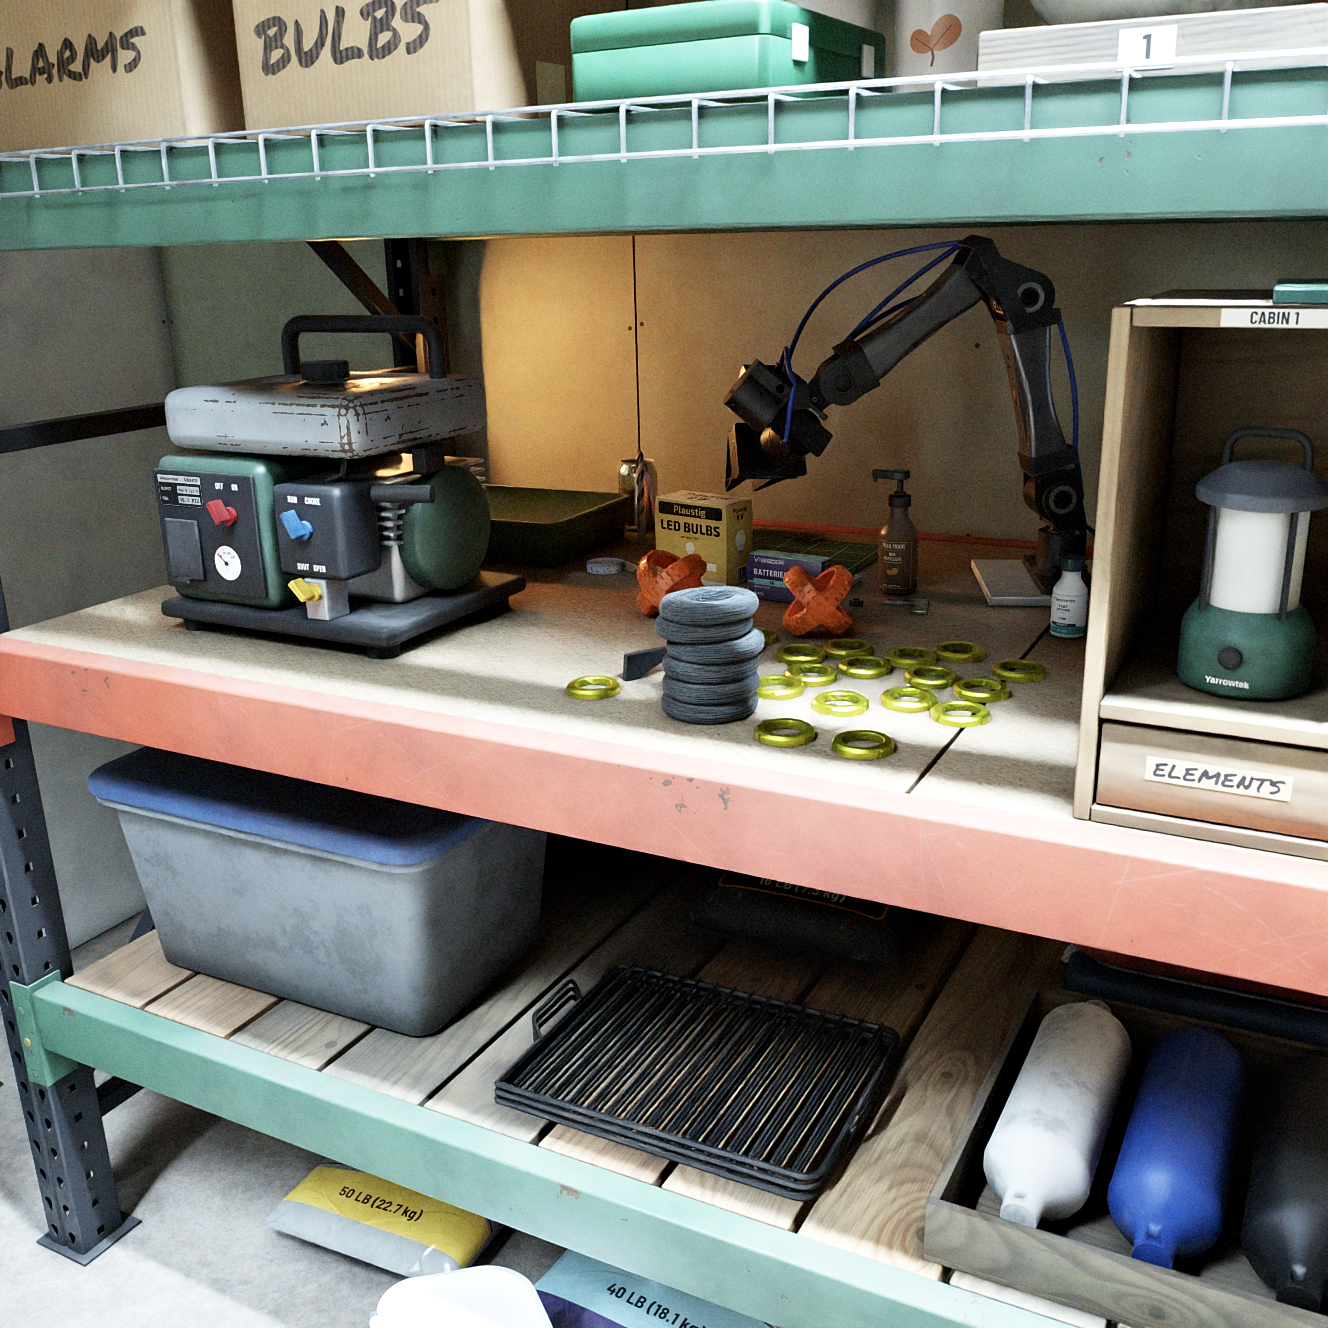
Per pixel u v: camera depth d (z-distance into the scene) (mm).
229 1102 1672
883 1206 1385
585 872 2080
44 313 2580
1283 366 1184
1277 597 1027
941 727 1300
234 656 1581
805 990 1803
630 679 1459
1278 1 973
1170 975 1649
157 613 1778
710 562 1831
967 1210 1277
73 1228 1949
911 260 2075
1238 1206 1360
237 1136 2229
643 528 2103
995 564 1878
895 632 1613
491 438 2543
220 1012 1768
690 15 1060
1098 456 2028
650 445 2386
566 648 1581
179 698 1493
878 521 2225
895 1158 1458
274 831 1625
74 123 1438
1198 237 1876
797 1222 1384
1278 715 1013
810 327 2183
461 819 1621
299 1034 1715
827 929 1791
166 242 1307
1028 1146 1312
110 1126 2260
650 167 1046
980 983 1795
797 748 1256
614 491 2449
